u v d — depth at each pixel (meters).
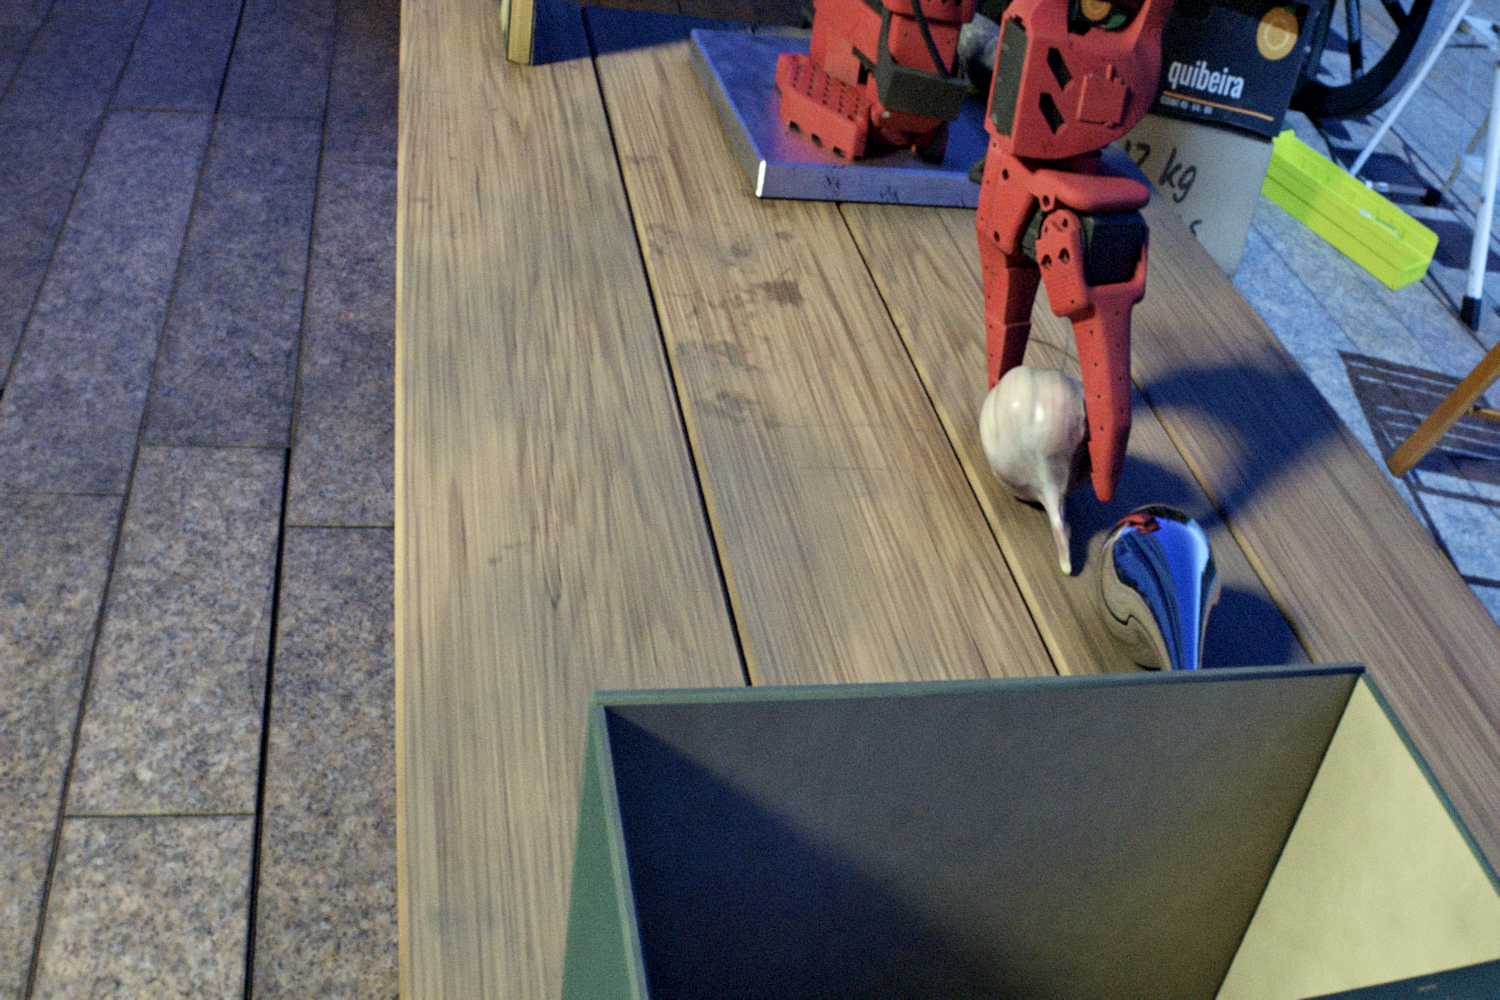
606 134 0.732
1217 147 2.615
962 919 0.317
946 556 0.517
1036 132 0.494
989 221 0.538
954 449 0.577
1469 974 0.229
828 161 0.715
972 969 0.328
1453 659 0.533
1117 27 0.507
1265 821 0.329
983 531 0.534
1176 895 0.335
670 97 0.785
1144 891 0.330
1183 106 2.560
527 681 0.428
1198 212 2.681
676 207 0.684
